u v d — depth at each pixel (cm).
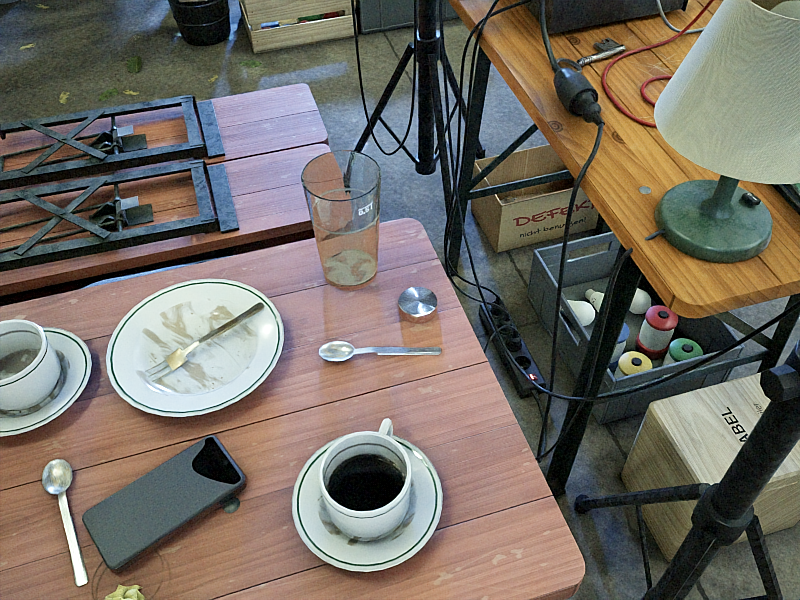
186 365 82.0
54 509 71.7
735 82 74.4
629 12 126.6
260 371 79.5
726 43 74.4
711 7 131.2
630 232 95.0
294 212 162.1
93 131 181.5
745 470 90.4
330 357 82.5
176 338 84.5
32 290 158.5
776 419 82.4
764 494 130.7
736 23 73.2
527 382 168.6
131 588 65.9
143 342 83.4
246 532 69.7
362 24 273.2
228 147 176.9
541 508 70.7
